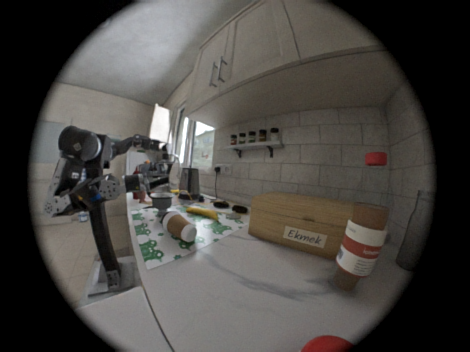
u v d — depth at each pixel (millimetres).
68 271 383
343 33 110
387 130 231
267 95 412
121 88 1329
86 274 475
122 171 1888
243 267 195
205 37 769
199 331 71
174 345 50
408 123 127
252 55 307
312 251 219
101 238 313
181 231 250
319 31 146
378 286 80
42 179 597
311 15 139
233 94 431
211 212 455
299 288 132
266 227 305
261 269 188
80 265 513
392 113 187
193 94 579
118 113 1604
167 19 489
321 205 244
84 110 1059
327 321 67
